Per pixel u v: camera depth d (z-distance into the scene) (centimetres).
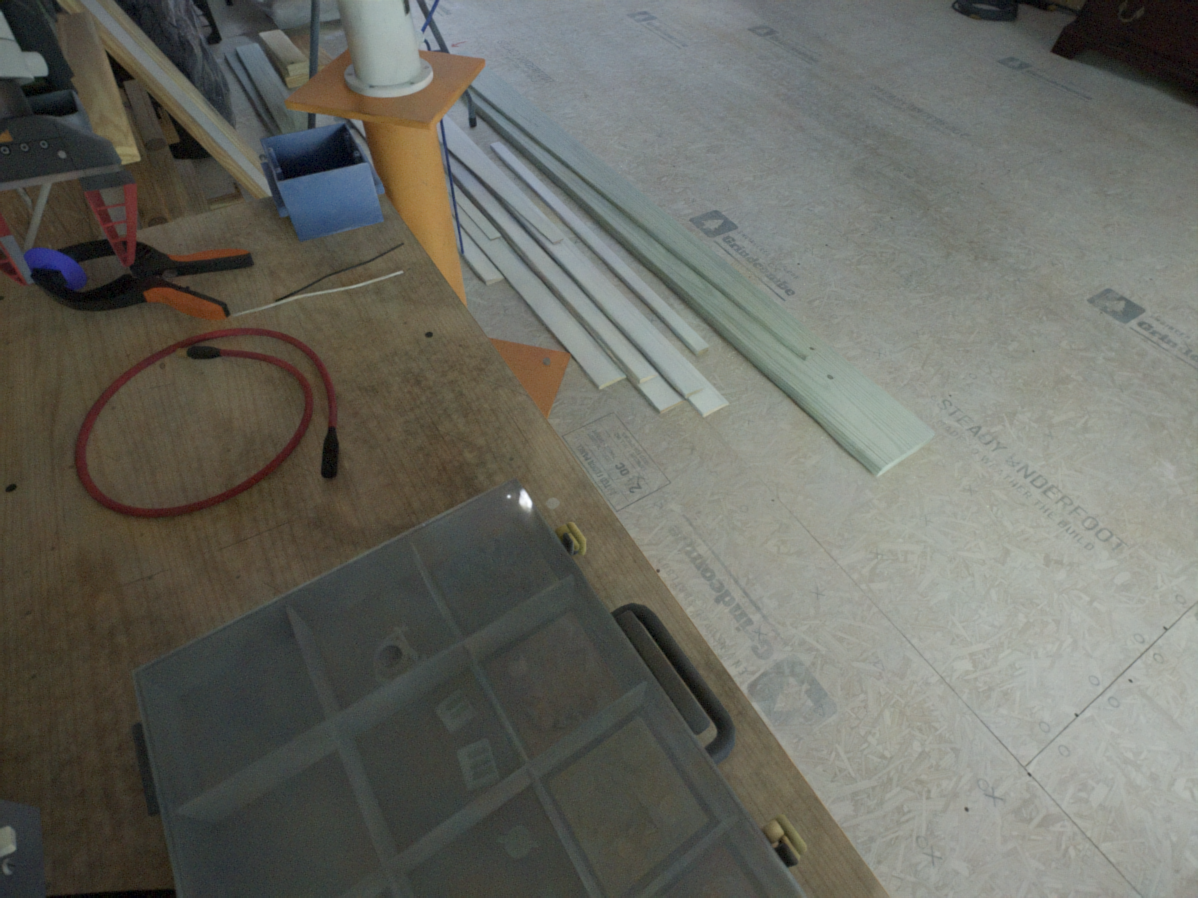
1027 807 101.2
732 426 148.2
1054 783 103.5
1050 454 146.0
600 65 269.5
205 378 56.9
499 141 226.9
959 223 203.7
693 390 151.1
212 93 201.6
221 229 70.8
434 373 58.2
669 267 178.7
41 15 70.0
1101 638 119.0
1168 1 253.2
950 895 93.7
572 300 169.5
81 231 113.0
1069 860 96.9
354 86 88.7
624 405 151.2
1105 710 110.9
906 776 103.4
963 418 152.0
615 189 202.8
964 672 114.2
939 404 154.6
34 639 42.1
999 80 272.8
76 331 60.1
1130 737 108.3
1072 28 283.6
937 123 246.3
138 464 51.0
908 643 117.2
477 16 299.0
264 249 68.8
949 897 93.6
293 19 276.7
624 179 206.7
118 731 38.8
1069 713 110.4
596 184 200.8
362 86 88.5
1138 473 143.4
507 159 215.8
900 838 98.0
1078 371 163.3
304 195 66.3
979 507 136.4
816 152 229.2
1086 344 169.8
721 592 122.3
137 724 34.1
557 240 184.8
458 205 198.6
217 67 210.7
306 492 49.8
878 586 124.2
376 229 71.7
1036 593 124.3
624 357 156.8
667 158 223.3
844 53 285.6
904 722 108.6
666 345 162.4
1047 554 129.8
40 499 48.7
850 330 170.3
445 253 112.6
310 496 49.6
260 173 140.6
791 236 196.4
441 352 59.9
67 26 84.3
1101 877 95.7
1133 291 184.7
